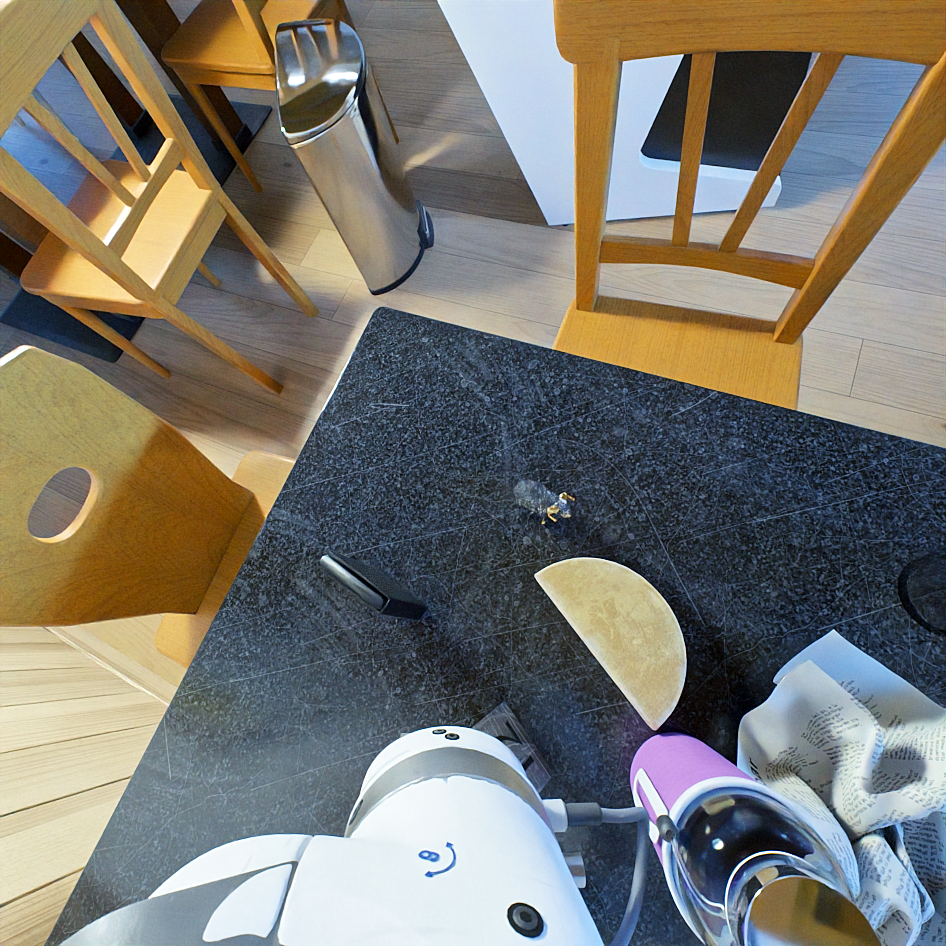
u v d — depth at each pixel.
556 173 1.306
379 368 0.540
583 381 0.486
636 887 0.194
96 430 0.627
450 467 0.485
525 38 1.020
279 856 0.122
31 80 0.759
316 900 0.110
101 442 0.635
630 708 0.388
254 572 0.490
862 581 0.384
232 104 1.990
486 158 1.635
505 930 0.105
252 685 0.454
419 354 0.535
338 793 0.410
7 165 0.768
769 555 0.403
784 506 0.413
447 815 0.142
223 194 1.189
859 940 0.162
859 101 1.415
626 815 0.203
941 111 0.477
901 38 0.449
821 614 0.382
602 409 0.473
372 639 0.446
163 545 0.737
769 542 0.406
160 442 0.702
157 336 1.673
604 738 0.384
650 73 1.060
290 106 1.058
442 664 0.426
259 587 0.484
